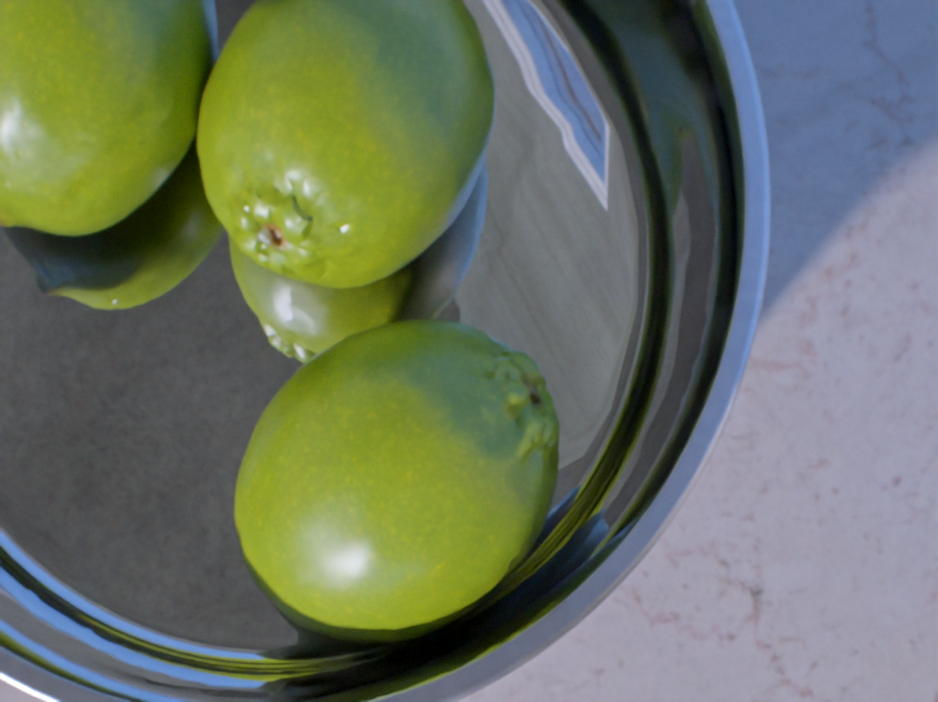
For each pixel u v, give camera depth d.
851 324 0.469
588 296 0.461
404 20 0.405
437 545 0.397
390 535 0.395
